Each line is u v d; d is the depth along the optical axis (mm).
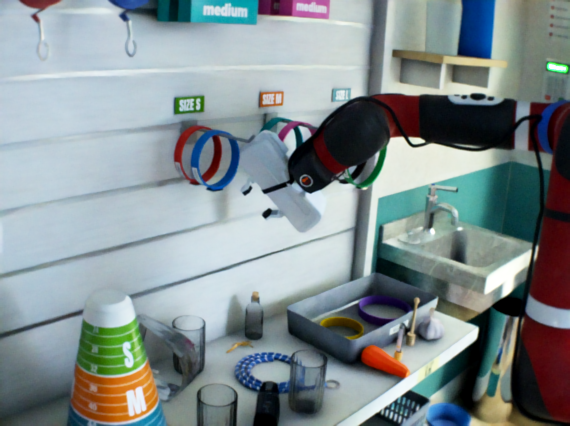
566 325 923
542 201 974
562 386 926
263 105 1284
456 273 1639
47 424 988
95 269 1075
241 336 1364
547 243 932
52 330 1032
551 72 2237
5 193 913
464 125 1111
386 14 1472
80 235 1036
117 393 848
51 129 950
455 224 1833
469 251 1985
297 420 1075
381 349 1342
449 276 1656
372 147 1073
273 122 1268
